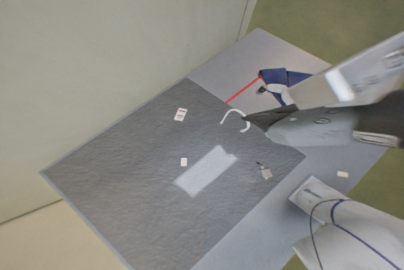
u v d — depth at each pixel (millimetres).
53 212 854
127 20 332
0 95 285
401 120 52
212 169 498
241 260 423
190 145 523
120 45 369
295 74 593
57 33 268
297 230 444
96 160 509
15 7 212
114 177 492
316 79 52
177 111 563
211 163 504
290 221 452
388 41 50
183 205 465
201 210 460
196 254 426
